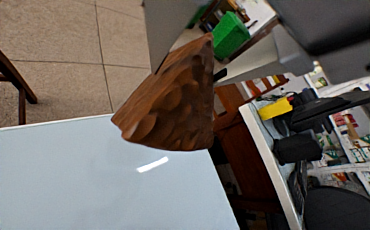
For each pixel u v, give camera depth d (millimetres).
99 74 929
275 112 462
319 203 734
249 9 2464
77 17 1001
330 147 1776
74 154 122
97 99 846
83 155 127
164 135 75
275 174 424
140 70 1203
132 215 129
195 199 184
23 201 82
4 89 527
